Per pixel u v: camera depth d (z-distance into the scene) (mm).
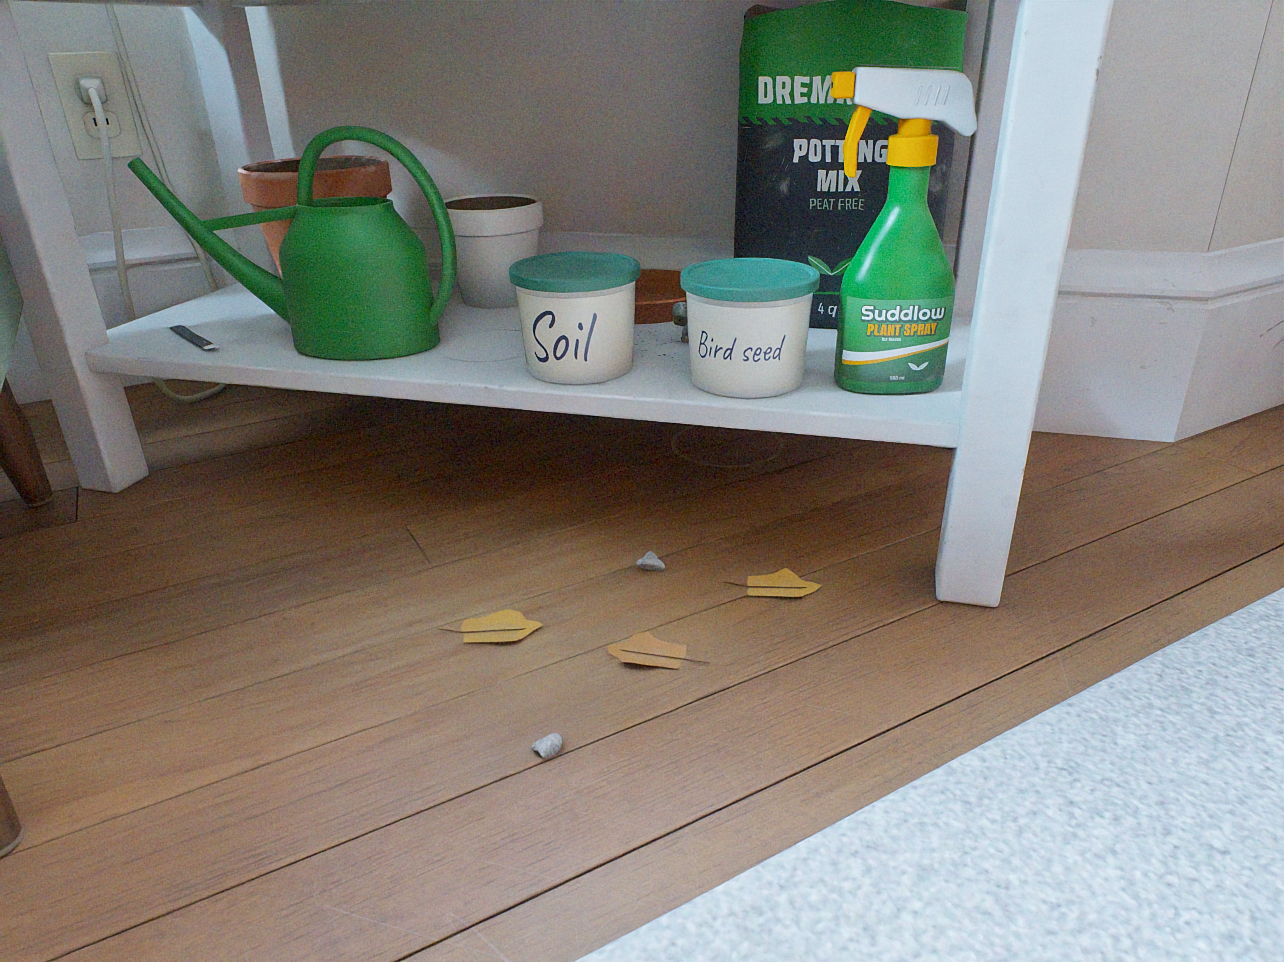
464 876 456
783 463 890
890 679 588
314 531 786
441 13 948
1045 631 631
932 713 557
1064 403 928
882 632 634
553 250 1021
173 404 1079
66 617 674
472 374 731
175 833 485
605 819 487
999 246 548
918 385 662
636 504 818
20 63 723
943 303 637
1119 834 463
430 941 423
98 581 719
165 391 1034
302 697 584
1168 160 825
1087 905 426
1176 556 717
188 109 1076
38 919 438
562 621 655
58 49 995
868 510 798
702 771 517
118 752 542
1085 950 405
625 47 912
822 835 468
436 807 497
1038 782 497
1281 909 422
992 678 586
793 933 416
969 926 417
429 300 778
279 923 433
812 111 741
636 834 477
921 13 694
